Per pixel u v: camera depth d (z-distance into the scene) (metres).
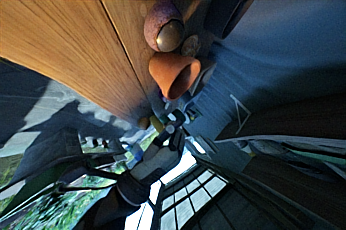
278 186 0.344
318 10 0.192
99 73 0.152
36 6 0.080
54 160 0.658
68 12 0.086
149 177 0.113
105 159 1.348
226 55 0.326
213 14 0.182
